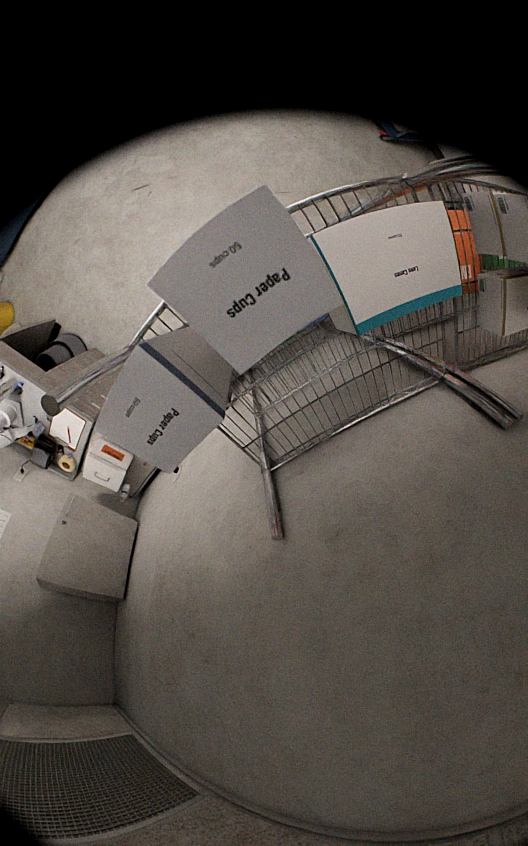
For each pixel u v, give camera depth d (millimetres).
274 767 205
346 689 231
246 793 185
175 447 136
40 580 489
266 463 501
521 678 98
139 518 1233
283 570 386
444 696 153
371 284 123
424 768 107
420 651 202
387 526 305
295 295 65
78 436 745
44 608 538
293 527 414
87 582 702
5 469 460
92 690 552
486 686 125
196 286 52
